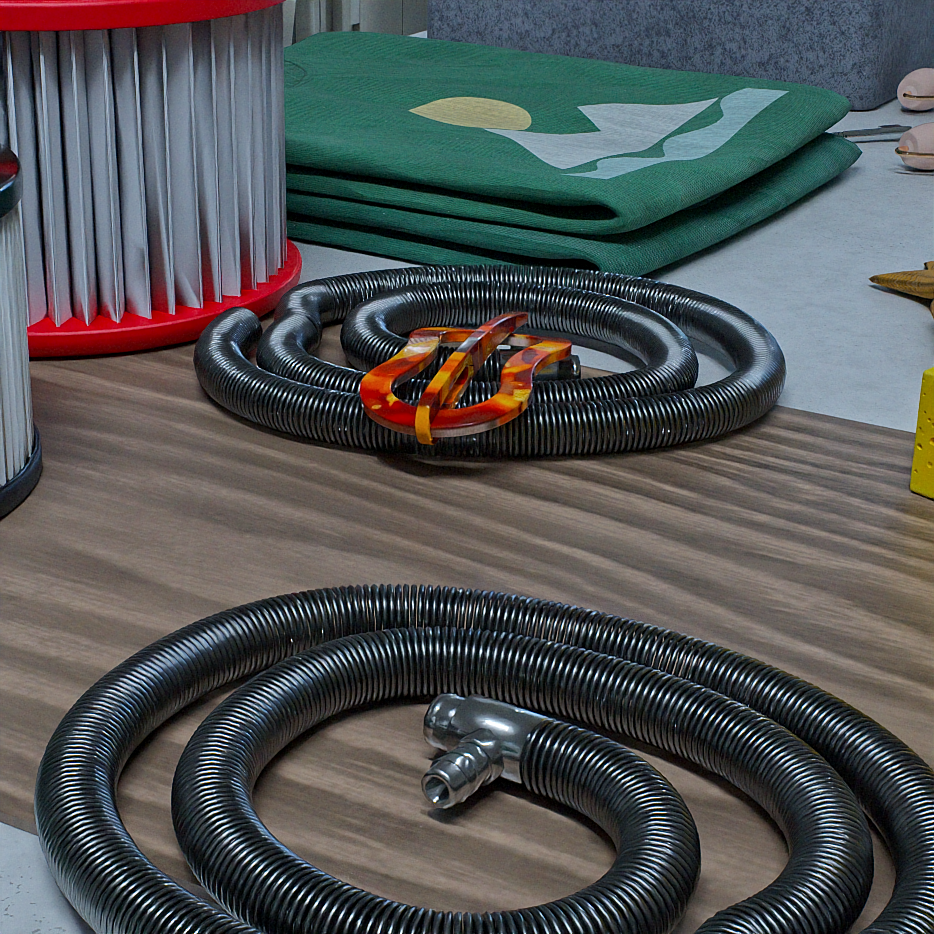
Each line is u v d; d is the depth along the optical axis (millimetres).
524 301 752
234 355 677
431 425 610
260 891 391
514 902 413
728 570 565
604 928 380
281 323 709
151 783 454
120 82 701
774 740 443
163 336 727
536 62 1074
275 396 650
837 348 757
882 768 435
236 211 742
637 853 401
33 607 536
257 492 611
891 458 646
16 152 694
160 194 719
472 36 1258
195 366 690
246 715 451
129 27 682
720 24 1171
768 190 928
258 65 742
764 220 927
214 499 606
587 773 435
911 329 780
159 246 727
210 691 489
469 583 554
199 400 685
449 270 844
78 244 713
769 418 678
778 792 432
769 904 386
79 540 577
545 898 415
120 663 476
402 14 4157
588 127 966
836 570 566
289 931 385
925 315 797
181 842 416
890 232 911
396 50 1114
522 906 412
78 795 416
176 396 688
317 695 469
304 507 601
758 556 574
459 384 638
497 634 490
